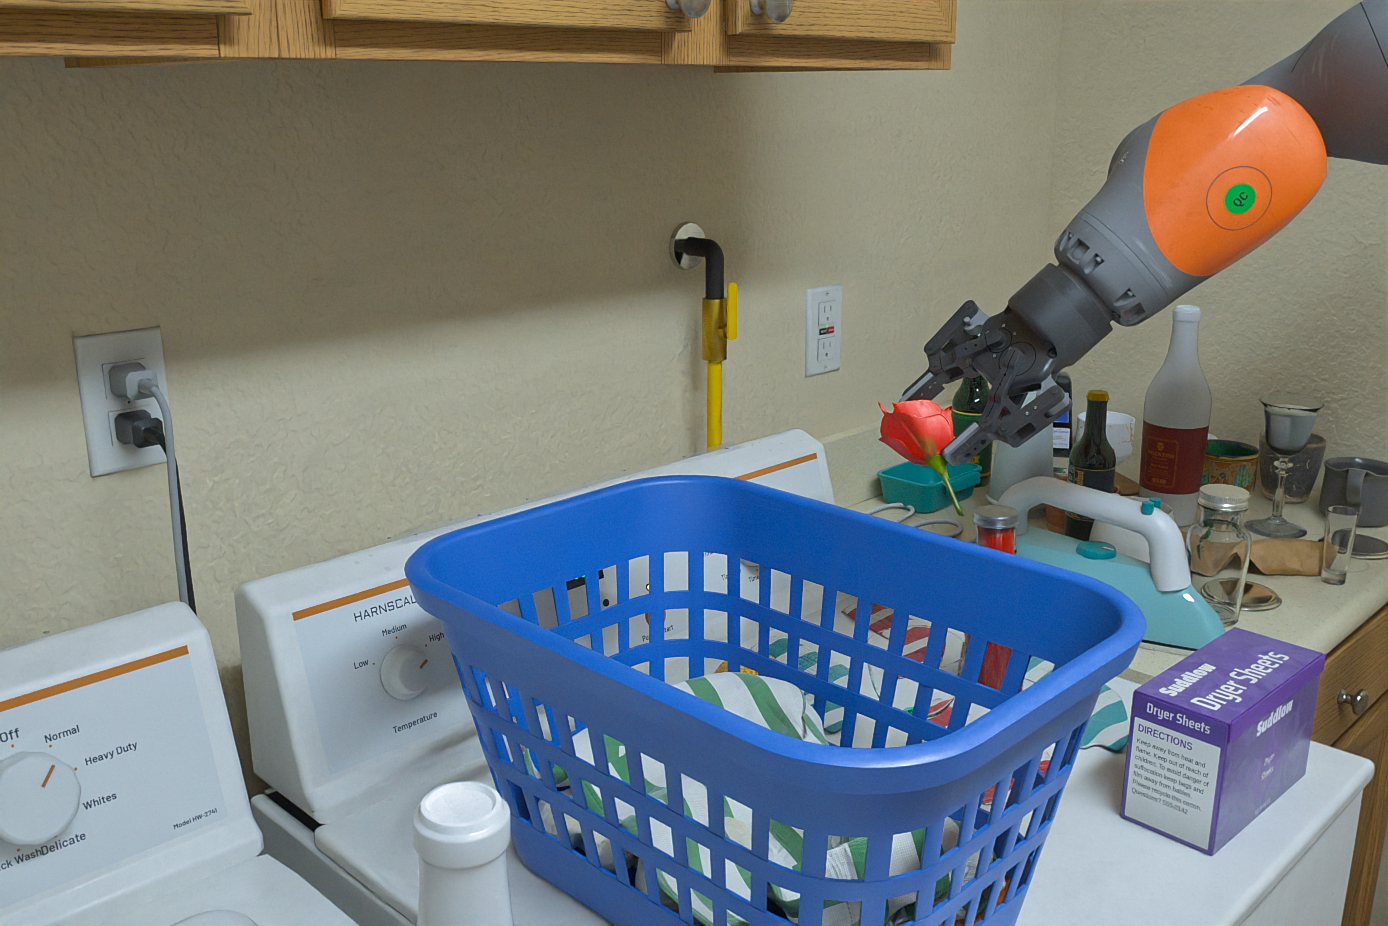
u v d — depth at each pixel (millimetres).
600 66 1316
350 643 1017
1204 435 1621
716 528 1074
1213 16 1774
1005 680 894
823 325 1649
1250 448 1720
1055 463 1938
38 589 1010
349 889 952
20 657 871
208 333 1071
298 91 1087
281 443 1139
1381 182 1664
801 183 1575
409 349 1217
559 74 1281
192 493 1088
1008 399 1027
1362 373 1728
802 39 1078
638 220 1394
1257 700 941
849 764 625
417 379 1229
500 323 1288
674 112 1402
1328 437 1776
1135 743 967
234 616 1138
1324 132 1019
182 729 920
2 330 955
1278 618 1365
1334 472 1652
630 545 1060
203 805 926
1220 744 915
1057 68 1949
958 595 918
